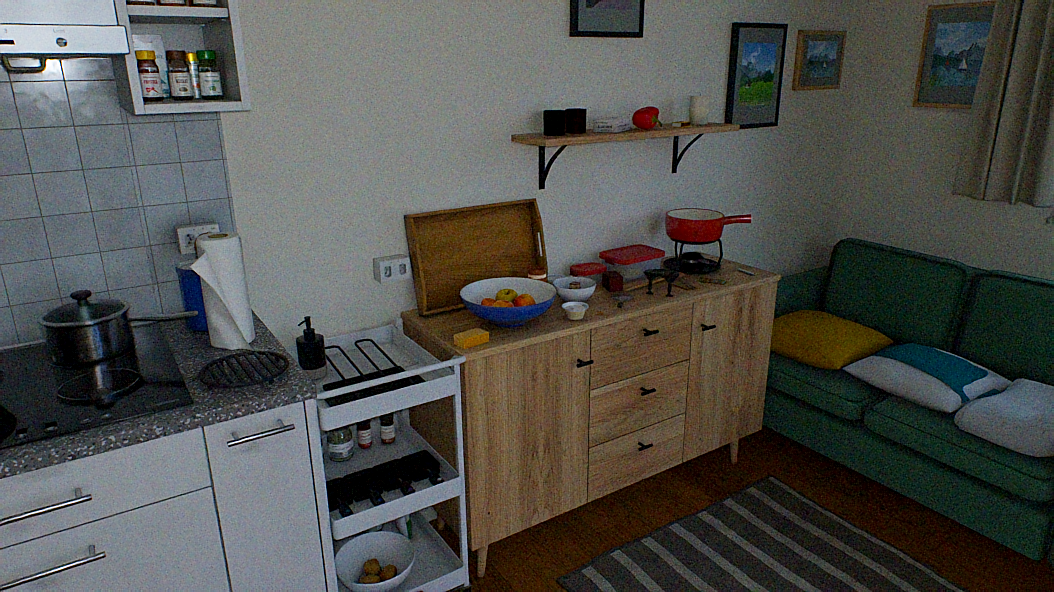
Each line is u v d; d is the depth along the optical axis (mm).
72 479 1270
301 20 1829
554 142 2125
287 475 1501
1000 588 2142
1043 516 2013
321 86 1900
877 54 3086
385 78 1991
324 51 1881
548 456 2150
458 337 1917
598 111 2434
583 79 2365
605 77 2413
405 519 2189
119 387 1432
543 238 2334
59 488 1262
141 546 1370
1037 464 2024
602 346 2154
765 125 2887
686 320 2338
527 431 2075
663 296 2322
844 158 3293
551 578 2200
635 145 2566
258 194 1883
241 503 1460
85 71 1598
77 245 1678
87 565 1323
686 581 2170
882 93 3099
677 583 2162
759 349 2606
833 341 2624
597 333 2128
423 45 2027
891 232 3179
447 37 2061
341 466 2074
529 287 2195
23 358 1578
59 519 1275
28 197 1600
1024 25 2491
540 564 2261
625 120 2337
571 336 2073
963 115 2839
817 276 3145
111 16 1327
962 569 2223
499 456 2041
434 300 2190
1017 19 2516
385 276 2104
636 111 2388
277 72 1830
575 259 2551
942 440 2193
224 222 1847
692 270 2580
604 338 2150
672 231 2553
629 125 2378
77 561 1272
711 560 2257
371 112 1995
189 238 1784
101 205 1683
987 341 2555
